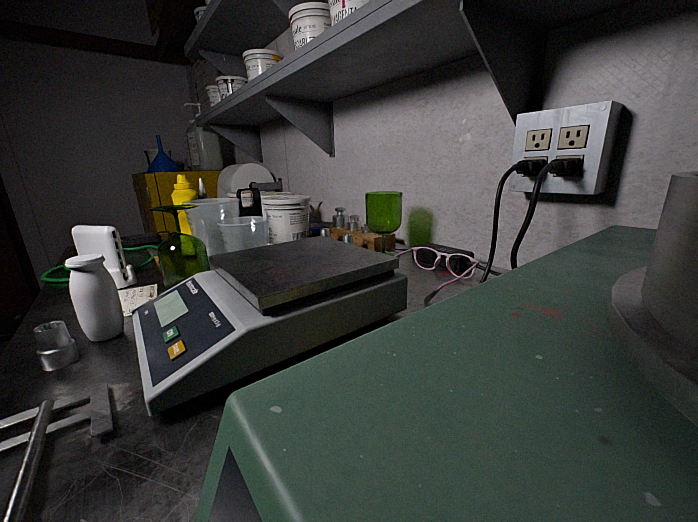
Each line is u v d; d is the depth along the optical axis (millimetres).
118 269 542
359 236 779
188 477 205
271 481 74
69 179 1974
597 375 106
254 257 418
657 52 389
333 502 68
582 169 432
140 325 352
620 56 416
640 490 69
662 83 391
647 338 88
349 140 907
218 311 322
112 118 2037
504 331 135
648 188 420
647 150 413
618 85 424
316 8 653
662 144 401
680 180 94
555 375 106
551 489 70
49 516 184
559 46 467
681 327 86
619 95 425
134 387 293
